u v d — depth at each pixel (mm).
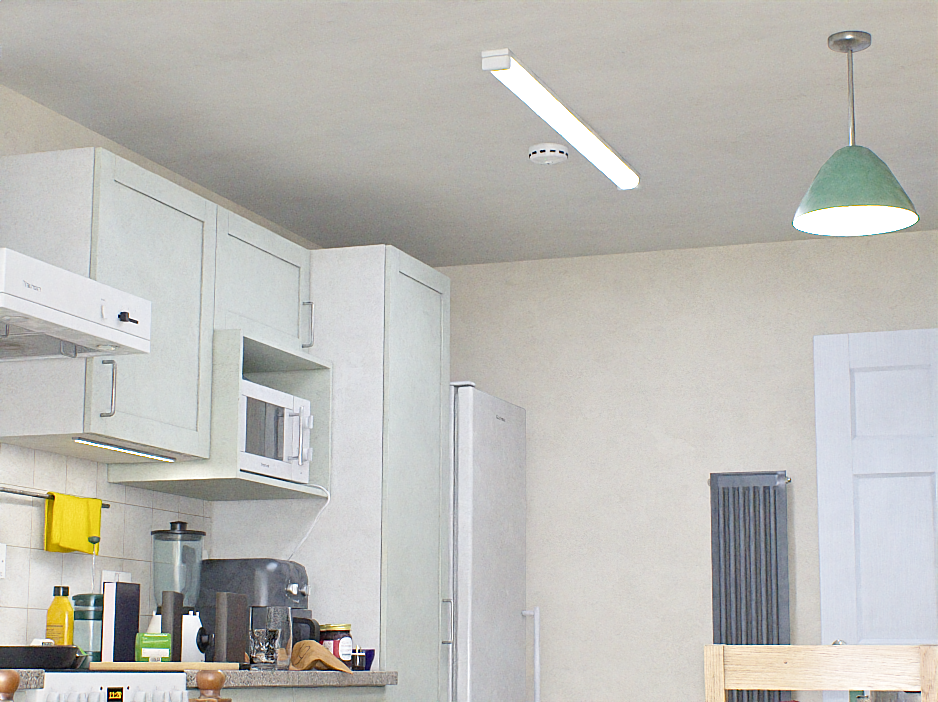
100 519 4897
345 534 5414
